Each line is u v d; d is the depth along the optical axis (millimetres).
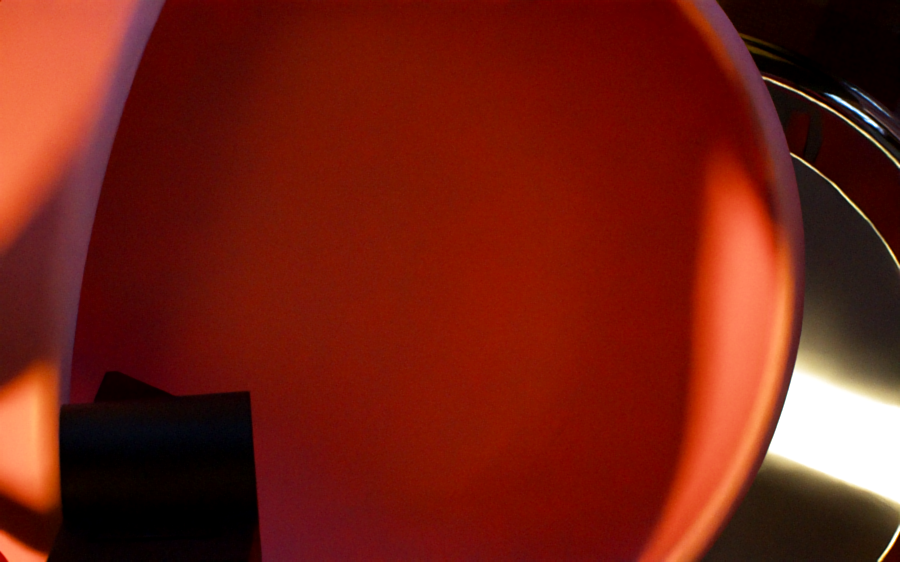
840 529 389
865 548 389
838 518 389
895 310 389
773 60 387
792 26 475
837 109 385
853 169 387
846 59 474
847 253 390
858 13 474
